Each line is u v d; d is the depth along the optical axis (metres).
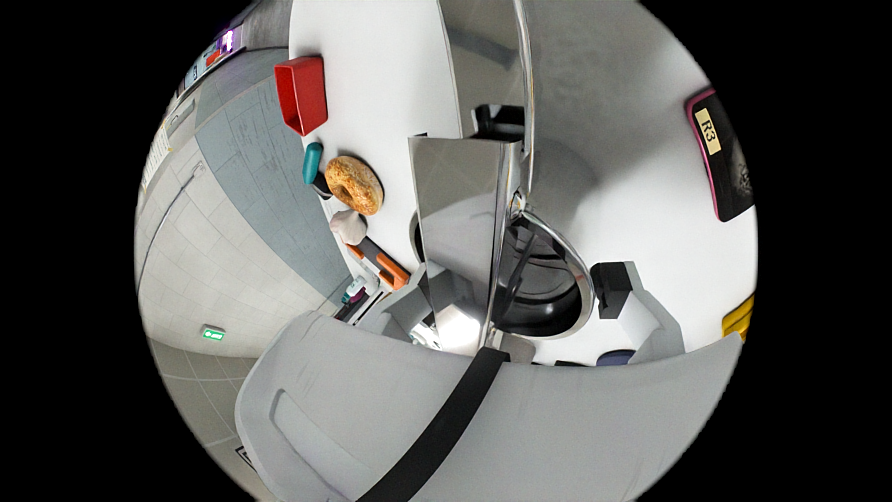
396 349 0.056
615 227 0.105
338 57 0.122
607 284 0.059
